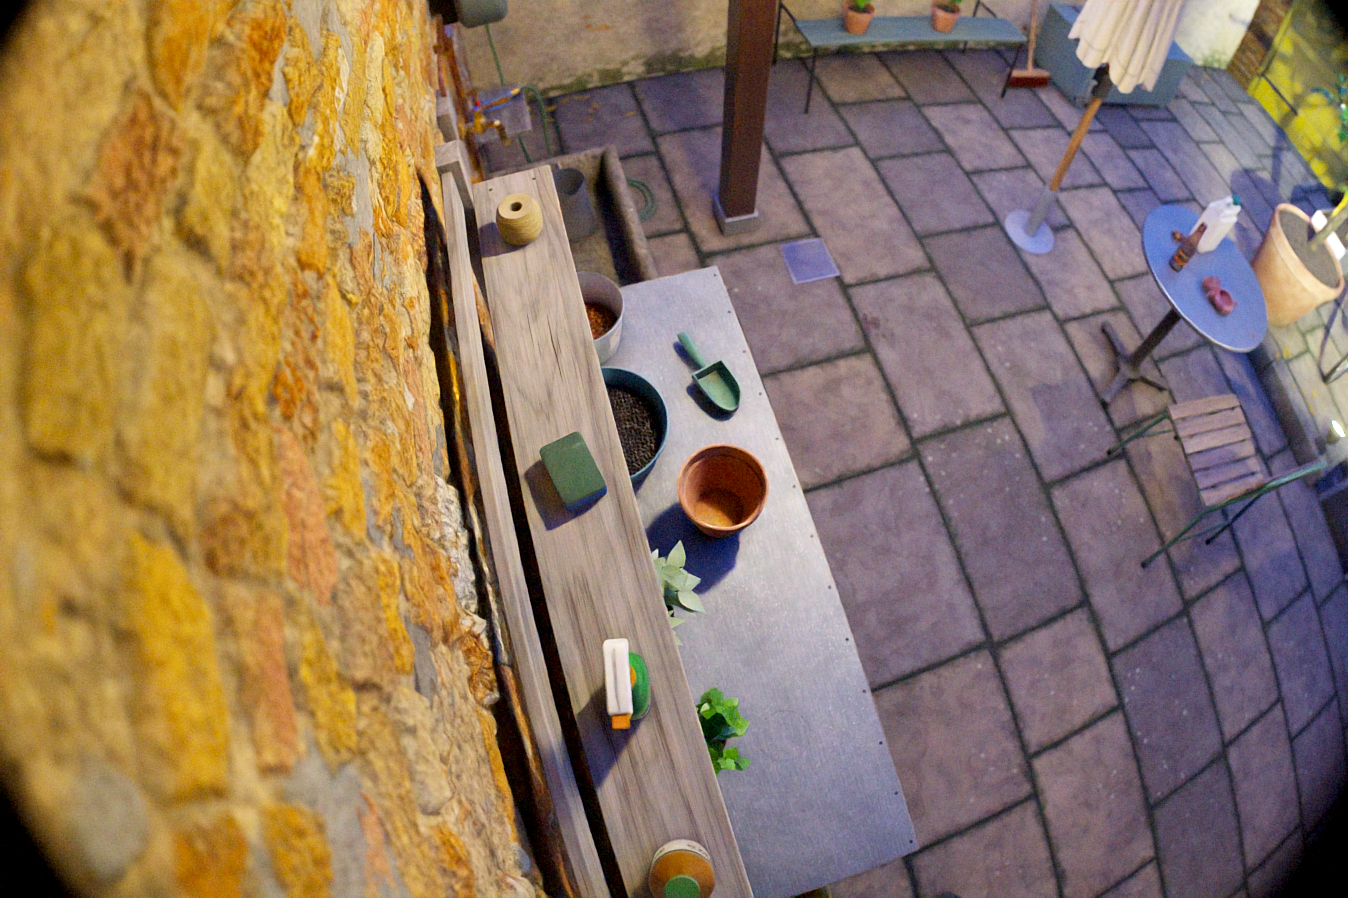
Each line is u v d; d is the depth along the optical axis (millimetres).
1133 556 2223
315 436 501
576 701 867
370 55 899
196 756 217
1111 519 2293
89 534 209
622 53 3185
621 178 2198
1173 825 1729
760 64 2116
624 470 1012
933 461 2416
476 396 954
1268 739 1812
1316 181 3380
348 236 695
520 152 3119
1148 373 2506
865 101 3299
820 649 1314
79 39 203
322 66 633
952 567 2241
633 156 3095
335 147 653
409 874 383
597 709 863
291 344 489
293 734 322
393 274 899
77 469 206
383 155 899
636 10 2969
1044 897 1683
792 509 1445
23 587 158
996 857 1777
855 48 3471
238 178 421
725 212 2784
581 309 1136
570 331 1117
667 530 1428
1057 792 1859
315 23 624
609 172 2228
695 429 1527
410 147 1161
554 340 1110
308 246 541
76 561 195
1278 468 2354
